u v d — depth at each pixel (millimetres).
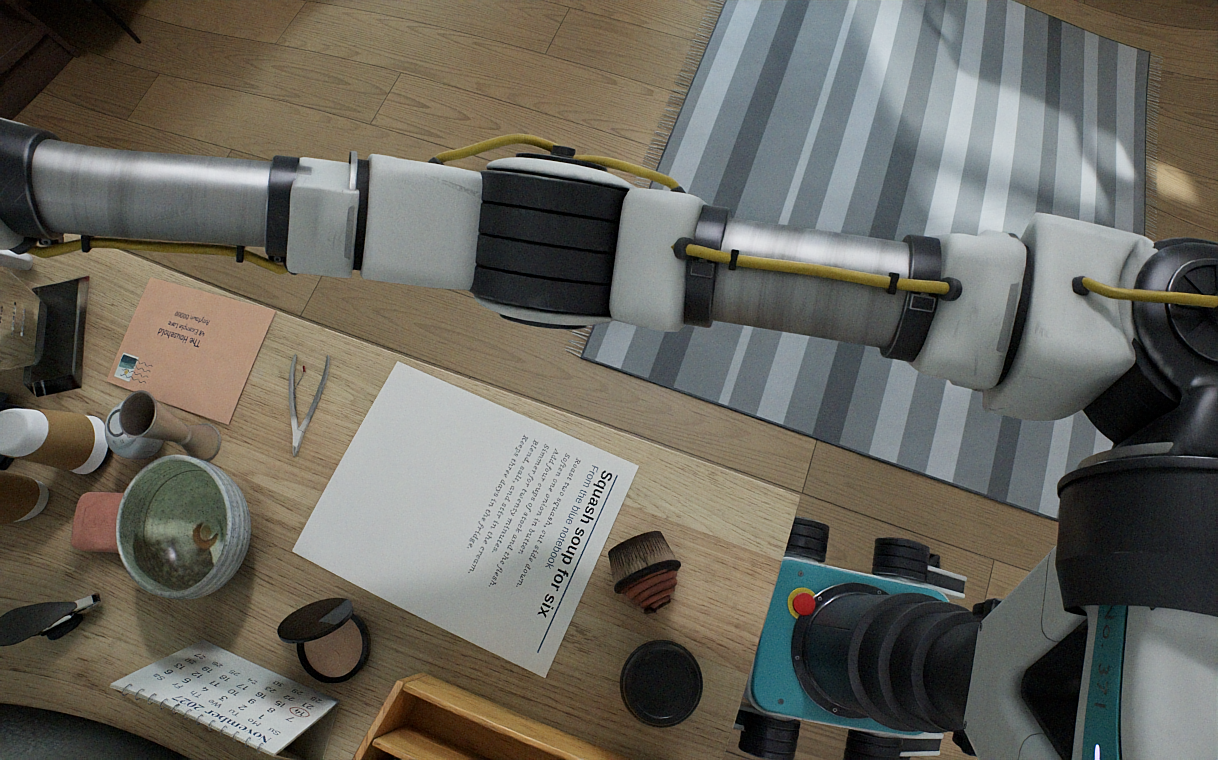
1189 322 319
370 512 679
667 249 391
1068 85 1840
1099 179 1740
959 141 1762
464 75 1818
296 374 723
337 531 673
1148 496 301
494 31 1865
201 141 1761
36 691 620
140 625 638
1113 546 309
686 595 658
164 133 1774
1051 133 1781
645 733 621
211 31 1891
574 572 663
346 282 1631
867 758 1019
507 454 697
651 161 1740
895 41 1863
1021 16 1920
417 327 1597
